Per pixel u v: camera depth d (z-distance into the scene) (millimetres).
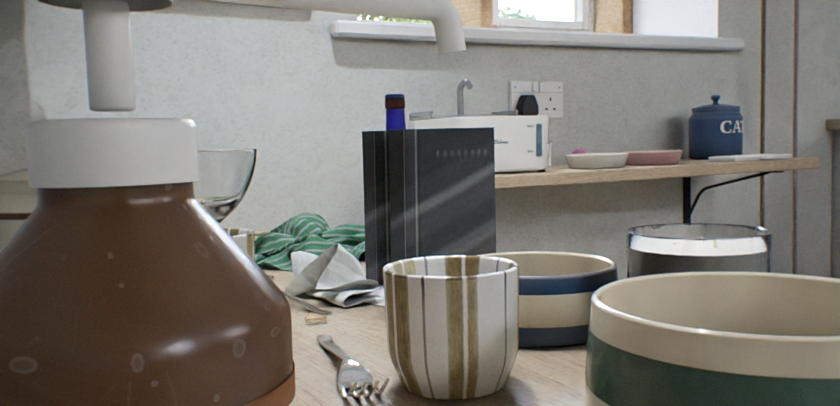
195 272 162
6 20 1275
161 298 155
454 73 1668
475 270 555
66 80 1320
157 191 168
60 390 144
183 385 151
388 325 508
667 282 525
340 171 1556
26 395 144
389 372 556
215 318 158
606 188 1882
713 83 2029
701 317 532
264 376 167
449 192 844
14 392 145
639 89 1914
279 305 178
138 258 158
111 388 146
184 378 151
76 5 185
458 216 851
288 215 1510
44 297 151
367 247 899
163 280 157
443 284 475
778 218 2171
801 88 2187
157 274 158
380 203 879
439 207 841
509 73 1734
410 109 1623
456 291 475
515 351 505
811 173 2225
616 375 412
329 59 1534
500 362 491
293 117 1505
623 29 2271
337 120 1548
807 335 511
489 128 862
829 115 2248
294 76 1502
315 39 1519
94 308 150
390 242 886
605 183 1880
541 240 1799
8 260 161
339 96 1547
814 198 2237
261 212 1485
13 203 603
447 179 841
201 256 166
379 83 1587
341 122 1552
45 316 149
